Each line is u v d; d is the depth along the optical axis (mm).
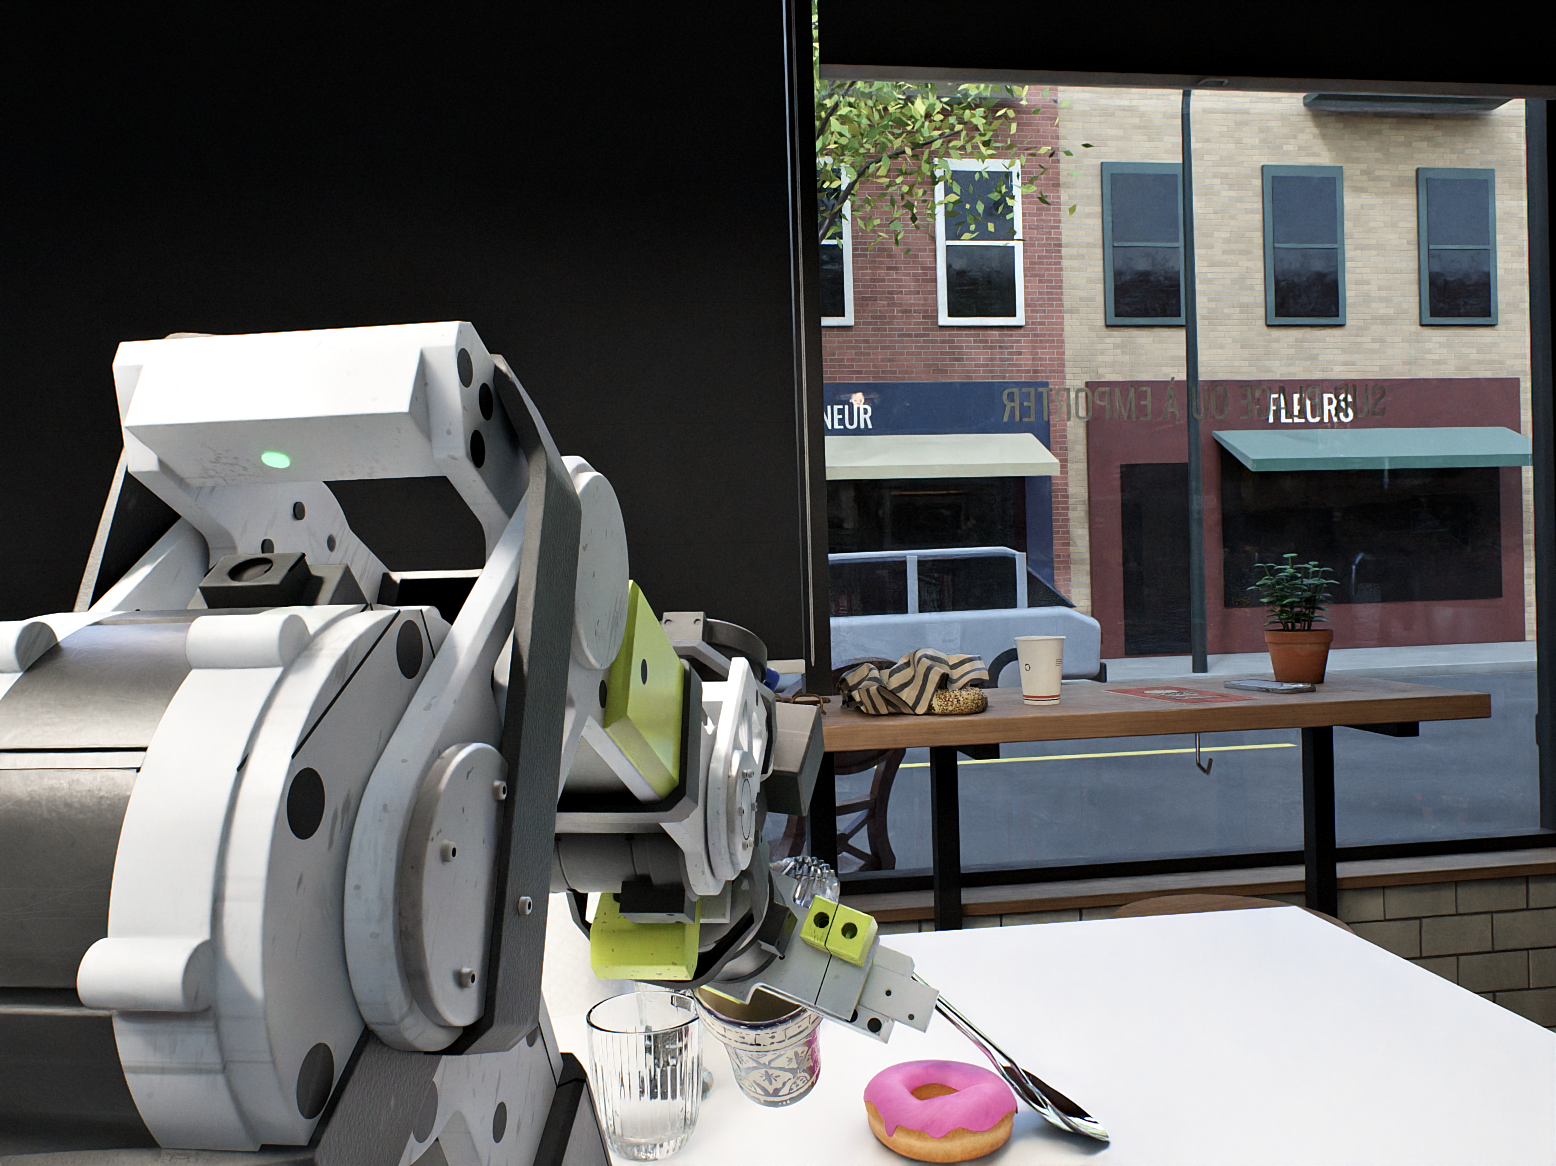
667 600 2125
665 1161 785
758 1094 686
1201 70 2255
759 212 2145
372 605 179
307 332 203
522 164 2088
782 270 2152
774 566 2151
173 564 222
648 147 2118
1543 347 2407
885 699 1848
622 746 288
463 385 200
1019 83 2201
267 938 138
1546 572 2418
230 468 211
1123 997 1057
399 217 2059
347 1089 153
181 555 225
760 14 2145
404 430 198
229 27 2020
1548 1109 820
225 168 2020
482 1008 176
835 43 2157
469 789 173
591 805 331
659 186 2120
